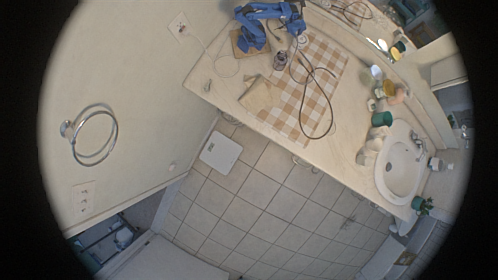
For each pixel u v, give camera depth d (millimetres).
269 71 632
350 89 629
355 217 1448
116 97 329
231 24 640
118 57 266
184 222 1452
